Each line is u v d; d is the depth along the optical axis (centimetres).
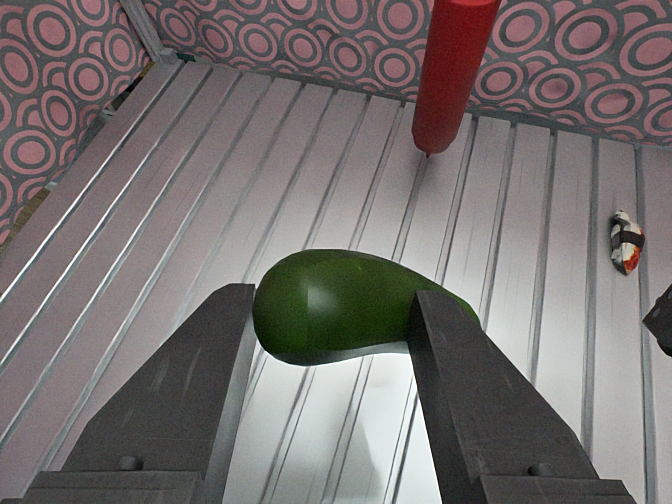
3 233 45.5
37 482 7.7
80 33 48.6
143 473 7.9
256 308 12.6
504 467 9.1
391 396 35.4
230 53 56.1
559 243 41.9
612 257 40.6
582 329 37.4
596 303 38.5
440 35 31.6
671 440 32.7
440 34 31.5
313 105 53.8
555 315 38.2
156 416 9.6
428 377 12.3
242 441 34.3
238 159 49.8
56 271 43.4
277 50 54.1
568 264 40.7
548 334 37.3
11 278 43.3
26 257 44.5
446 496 10.3
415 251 42.3
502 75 46.9
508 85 48.0
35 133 45.6
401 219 44.3
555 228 42.8
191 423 9.5
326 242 43.4
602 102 45.4
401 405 35.0
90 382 37.6
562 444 9.7
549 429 10.0
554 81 45.9
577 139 48.5
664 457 32.1
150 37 55.9
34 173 47.5
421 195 45.7
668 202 43.6
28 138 45.1
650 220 42.6
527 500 7.9
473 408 10.4
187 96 56.0
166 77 58.2
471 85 36.1
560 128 63.8
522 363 36.2
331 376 36.5
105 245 44.7
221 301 13.3
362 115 54.0
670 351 15.4
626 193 44.4
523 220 43.4
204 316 12.6
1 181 44.6
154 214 46.5
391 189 46.4
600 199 44.2
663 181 44.9
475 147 48.8
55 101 48.4
